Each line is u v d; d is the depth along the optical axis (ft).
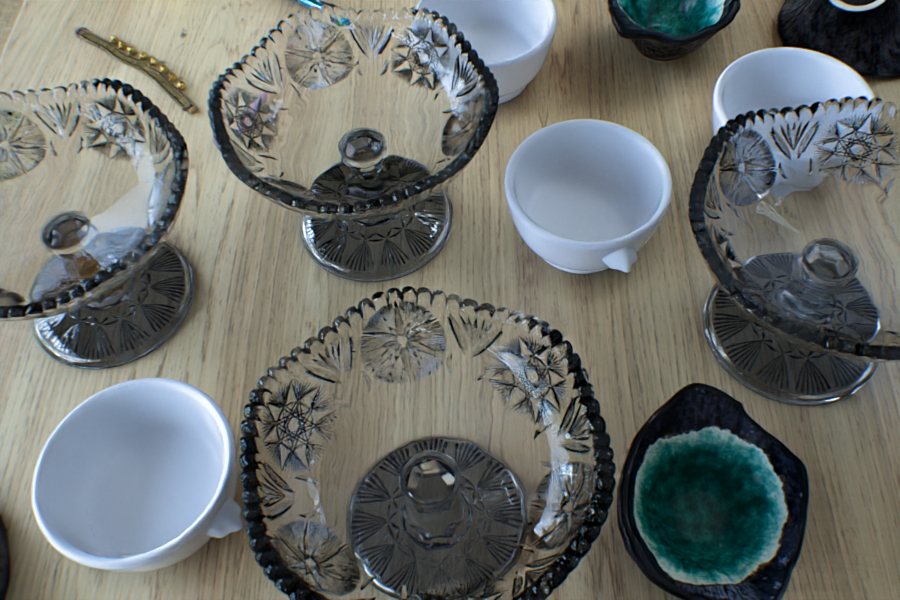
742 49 2.814
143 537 1.948
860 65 2.678
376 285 2.379
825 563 1.927
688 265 2.370
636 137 2.317
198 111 2.769
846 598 1.885
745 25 2.874
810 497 2.008
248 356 2.275
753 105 2.572
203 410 1.981
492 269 2.391
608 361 2.221
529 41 2.762
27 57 2.941
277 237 2.483
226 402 2.205
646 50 2.747
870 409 2.120
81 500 1.981
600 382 2.190
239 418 2.179
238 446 2.139
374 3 3.016
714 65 2.780
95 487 2.015
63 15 3.052
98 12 3.052
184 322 2.341
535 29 2.738
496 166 2.591
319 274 2.407
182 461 2.043
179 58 2.906
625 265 2.163
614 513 2.007
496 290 2.353
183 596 1.948
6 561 1.979
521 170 2.344
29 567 1.999
